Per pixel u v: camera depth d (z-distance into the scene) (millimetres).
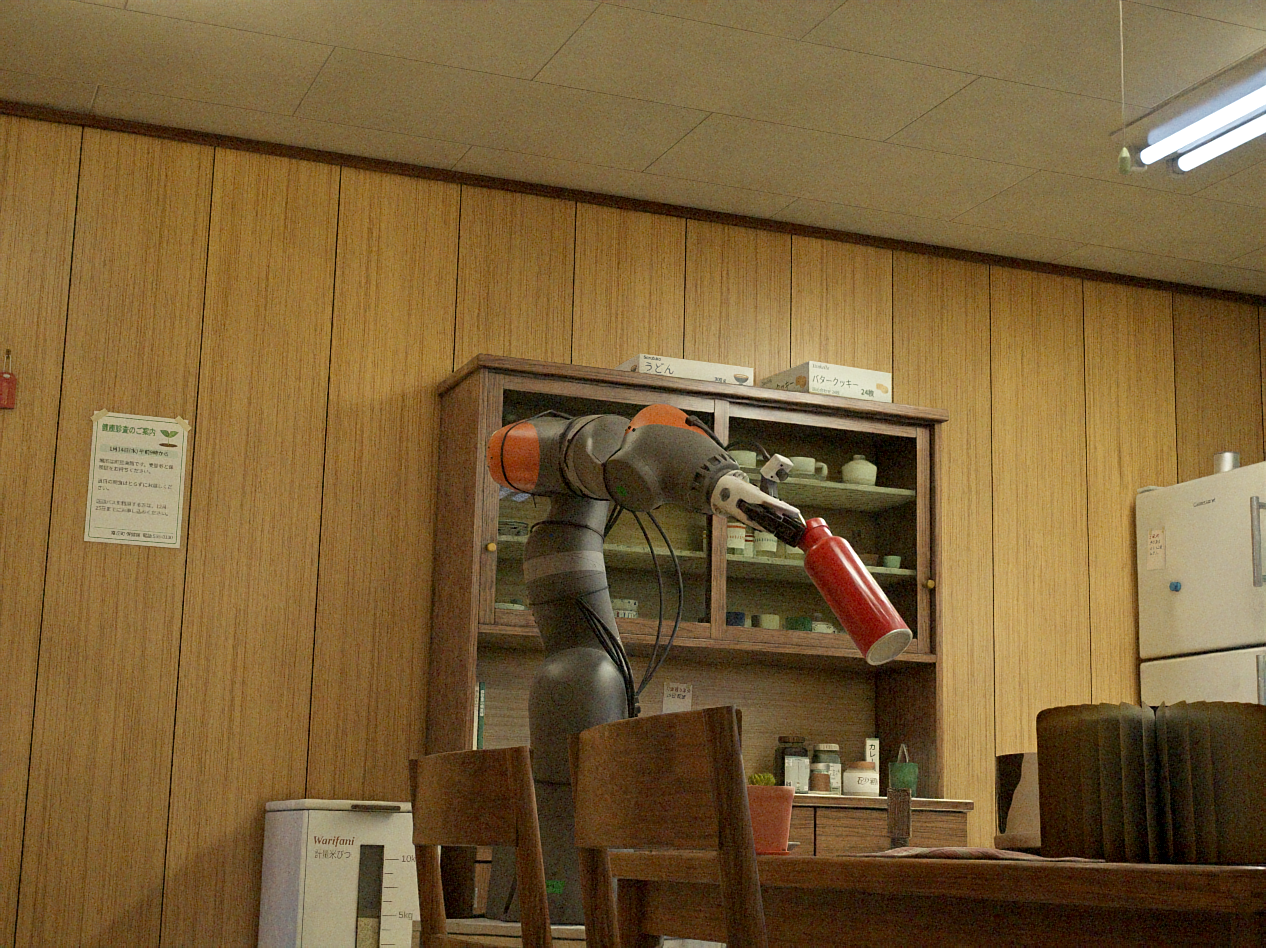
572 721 3095
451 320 4979
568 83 4448
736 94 4488
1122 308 5772
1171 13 4005
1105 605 5569
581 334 5107
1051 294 5686
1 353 4549
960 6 3997
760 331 5306
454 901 4412
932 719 4938
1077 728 2132
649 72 4374
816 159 4892
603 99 4537
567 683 3113
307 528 4747
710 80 4411
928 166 4922
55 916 4381
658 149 4850
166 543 4613
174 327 4711
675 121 4662
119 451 4610
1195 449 5782
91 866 4427
